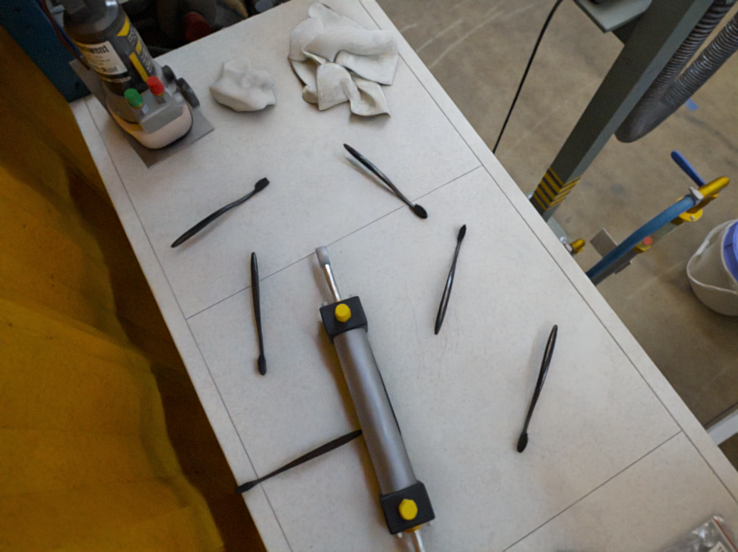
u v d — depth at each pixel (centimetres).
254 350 73.0
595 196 185.9
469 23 214.8
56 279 78.3
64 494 52.0
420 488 60.9
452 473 67.1
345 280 76.5
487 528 64.8
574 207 184.5
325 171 83.1
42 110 115.2
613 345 72.8
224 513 85.0
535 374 71.4
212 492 87.3
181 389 98.1
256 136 85.5
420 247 78.3
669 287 173.7
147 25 141.3
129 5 133.6
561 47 209.9
